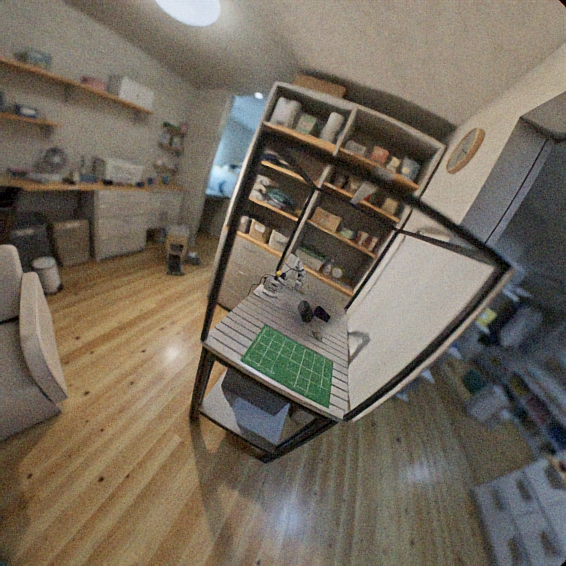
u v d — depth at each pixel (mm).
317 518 725
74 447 580
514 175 412
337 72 923
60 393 510
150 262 2107
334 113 1076
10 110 647
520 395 2228
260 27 720
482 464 1242
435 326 429
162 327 1457
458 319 333
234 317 789
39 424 556
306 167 1563
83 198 1433
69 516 372
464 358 3431
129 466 645
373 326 794
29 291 535
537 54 236
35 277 599
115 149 1582
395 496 902
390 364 535
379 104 1061
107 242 1676
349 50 700
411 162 1100
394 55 605
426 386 2161
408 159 1102
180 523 542
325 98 1043
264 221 1809
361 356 739
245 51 986
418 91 753
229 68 1279
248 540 568
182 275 2173
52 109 889
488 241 519
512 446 1557
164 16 703
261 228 1556
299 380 637
